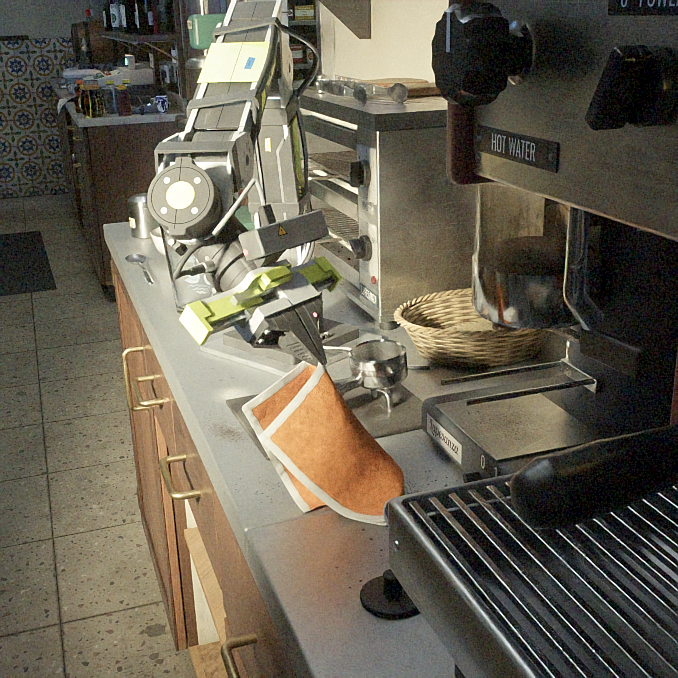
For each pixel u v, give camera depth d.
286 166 1.150
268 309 0.834
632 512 0.620
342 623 0.727
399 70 1.926
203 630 1.894
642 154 0.411
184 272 0.834
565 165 0.471
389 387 1.075
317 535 0.849
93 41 5.971
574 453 0.399
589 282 0.852
